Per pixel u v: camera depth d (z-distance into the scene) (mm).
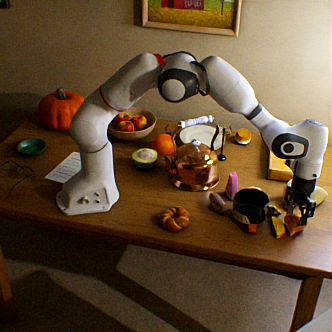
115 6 2153
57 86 2459
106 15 2187
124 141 2173
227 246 1632
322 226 1720
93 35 2256
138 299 2400
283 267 1581
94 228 1718
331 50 2005
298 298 1730
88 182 1741
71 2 2198
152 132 2240
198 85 1455
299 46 2031
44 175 1954
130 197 1844
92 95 1651
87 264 2589
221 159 2048
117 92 1536
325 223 1733
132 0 2118
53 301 2385
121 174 1966
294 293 2442
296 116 2201
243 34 2067
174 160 1875
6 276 2168
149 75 1494
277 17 1993
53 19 2267
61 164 2015
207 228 1705
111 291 2440
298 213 1777
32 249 2677
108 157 1715
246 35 2066
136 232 1684
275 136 1550
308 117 2188
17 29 2346
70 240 2738
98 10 2184
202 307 2364
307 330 1211
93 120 1561
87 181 1741
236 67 2153
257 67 2128
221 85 1461
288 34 2017
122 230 1692
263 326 2278
